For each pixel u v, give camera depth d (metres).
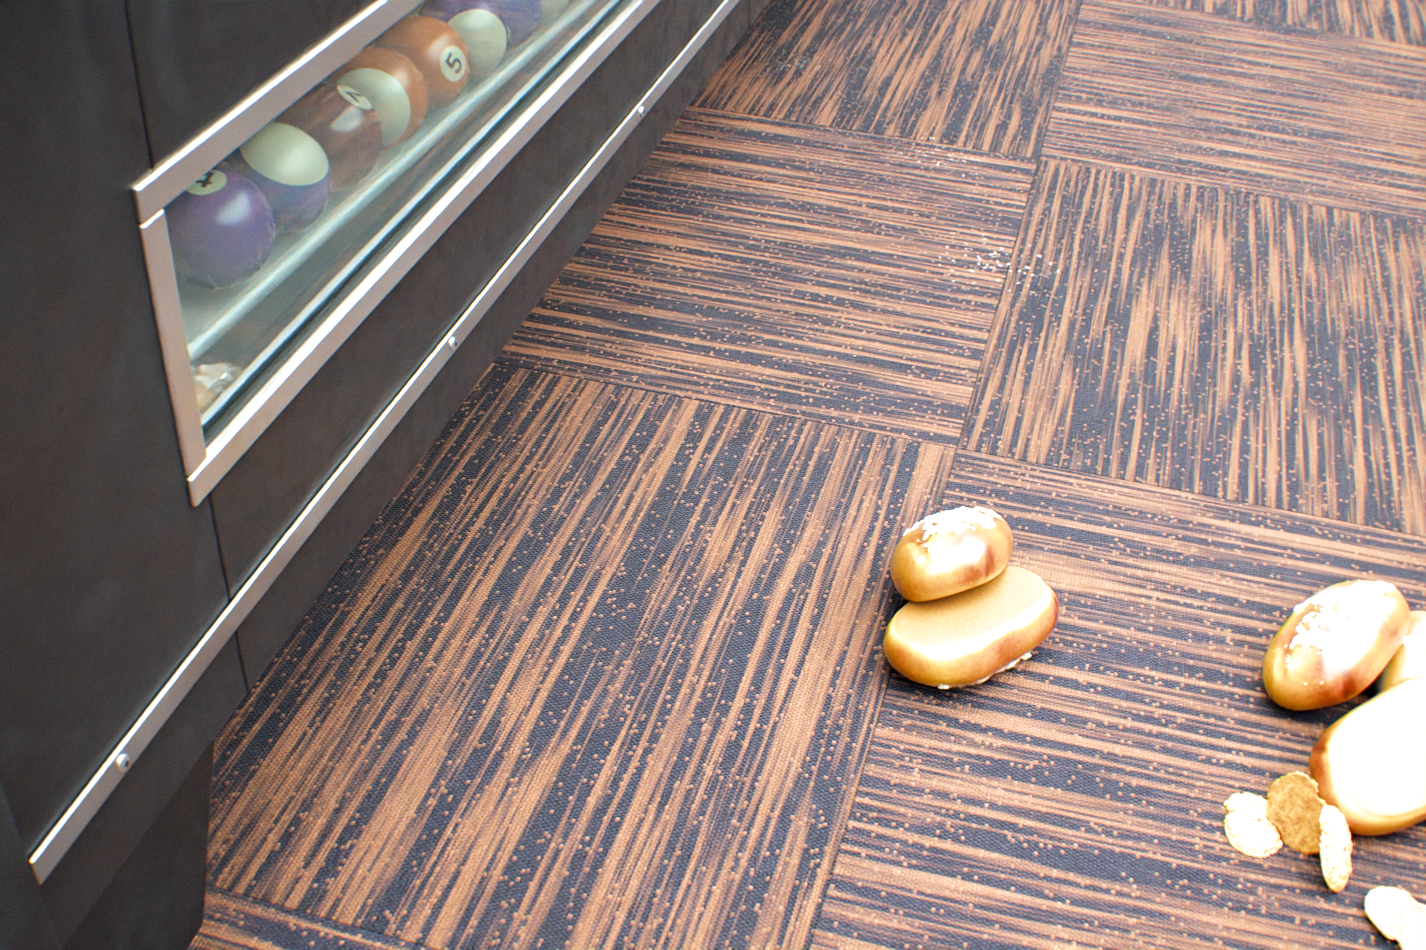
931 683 1.112
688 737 1.092
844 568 1.243
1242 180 1.838
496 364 1.457
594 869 0.996
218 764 1.052
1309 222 1.759
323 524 0.819
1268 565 1.265
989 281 1.616
